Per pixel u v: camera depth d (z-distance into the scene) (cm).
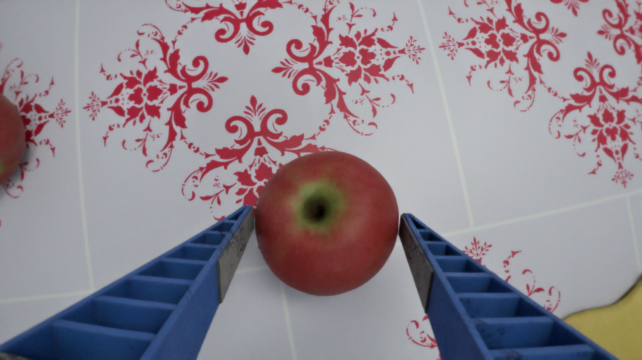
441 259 13.2
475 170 22.9
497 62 23.9
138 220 22.2
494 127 23.3
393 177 22.8
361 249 15.7
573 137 23.3
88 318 9.3
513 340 9.5
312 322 21.6
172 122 23.0
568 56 24.1
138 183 22.5
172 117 23.1
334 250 15.6
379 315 21.7
